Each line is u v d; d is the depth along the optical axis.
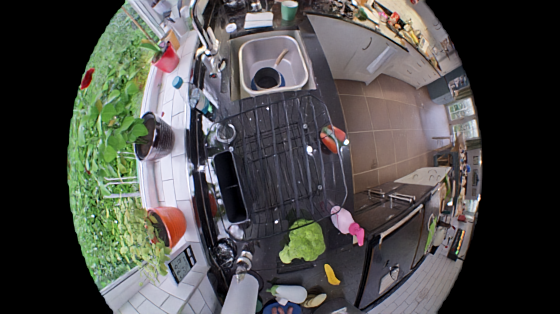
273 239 0.461
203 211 0.447
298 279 0.457
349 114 1.387
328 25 0.598
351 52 0.852
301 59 0.533
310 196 0.441
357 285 0.455
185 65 0.417
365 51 0.783
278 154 0.467
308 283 0.457
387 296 0.403
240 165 0.391
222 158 0.380
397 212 0.545
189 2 0.266
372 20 0.488
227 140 0.443
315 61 0.474
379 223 0.542
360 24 0.491
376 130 1.387
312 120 0.469
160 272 0.163
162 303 0.151
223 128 0.468
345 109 1.388
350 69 1.107
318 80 0.472
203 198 0.462
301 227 0.333
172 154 0.409
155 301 0.141
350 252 0.459
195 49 0.421
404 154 1.381
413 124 1.390
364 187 1.372
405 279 0.408
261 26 0.473
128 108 0.195
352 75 1.215
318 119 0.469
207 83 0.472
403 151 1.381
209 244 0.431
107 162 0.109
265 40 0.548
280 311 0.426
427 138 1.388
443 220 0.436
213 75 0.426
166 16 0.221
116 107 0.116
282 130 0.449
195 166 0.439
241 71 0.529
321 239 0.354
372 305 0.407
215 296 0.349
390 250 0.425
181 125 0.411
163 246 0.220
